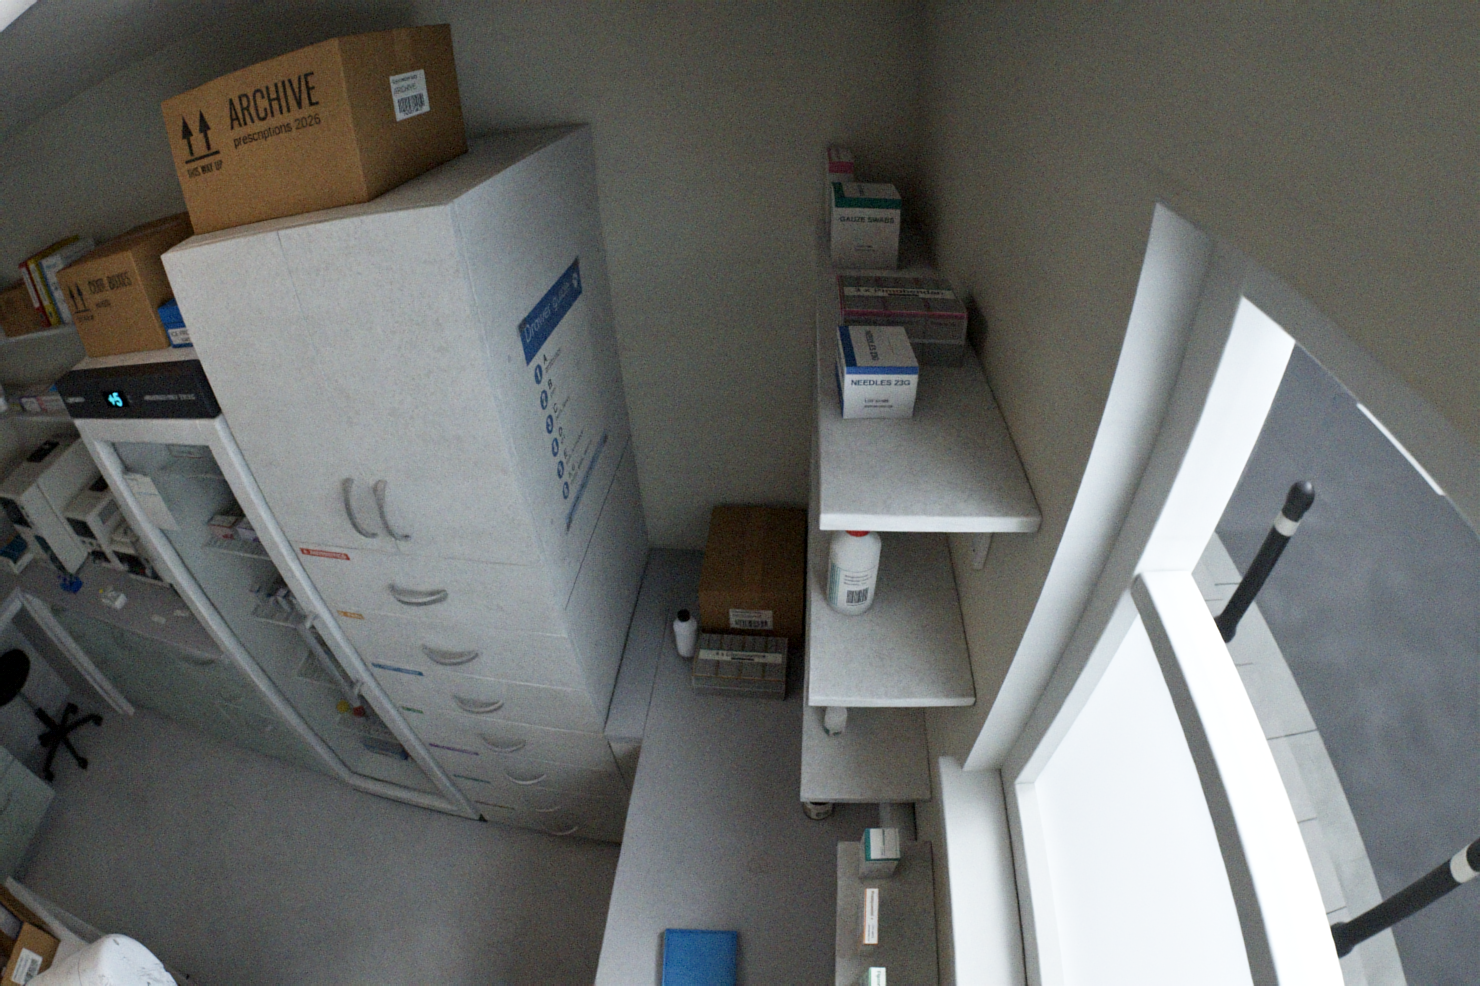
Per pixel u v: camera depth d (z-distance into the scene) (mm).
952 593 855
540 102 1177
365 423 929
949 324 737
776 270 1366
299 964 1444
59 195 1264
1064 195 488
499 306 884
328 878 1730
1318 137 190
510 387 936
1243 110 239
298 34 1067
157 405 939
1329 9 161
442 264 765
